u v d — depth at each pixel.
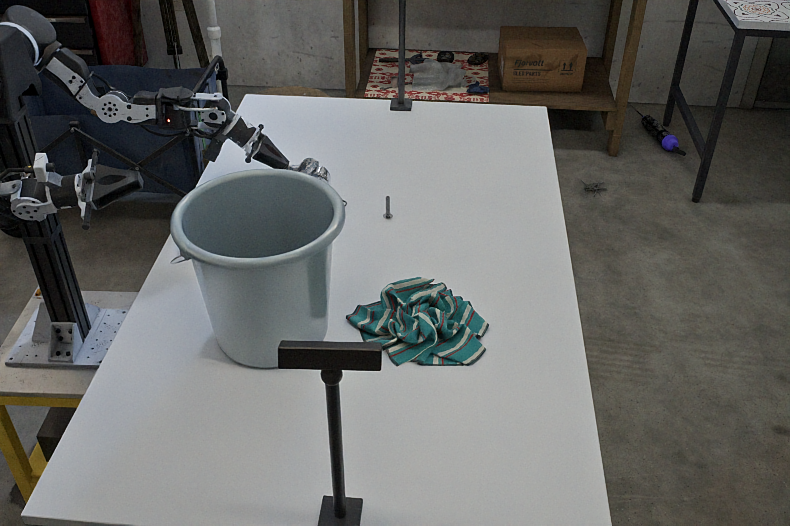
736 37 2.853
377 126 2.131
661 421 2.326
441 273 1.617
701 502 2.098
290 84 4.149
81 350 1.858
